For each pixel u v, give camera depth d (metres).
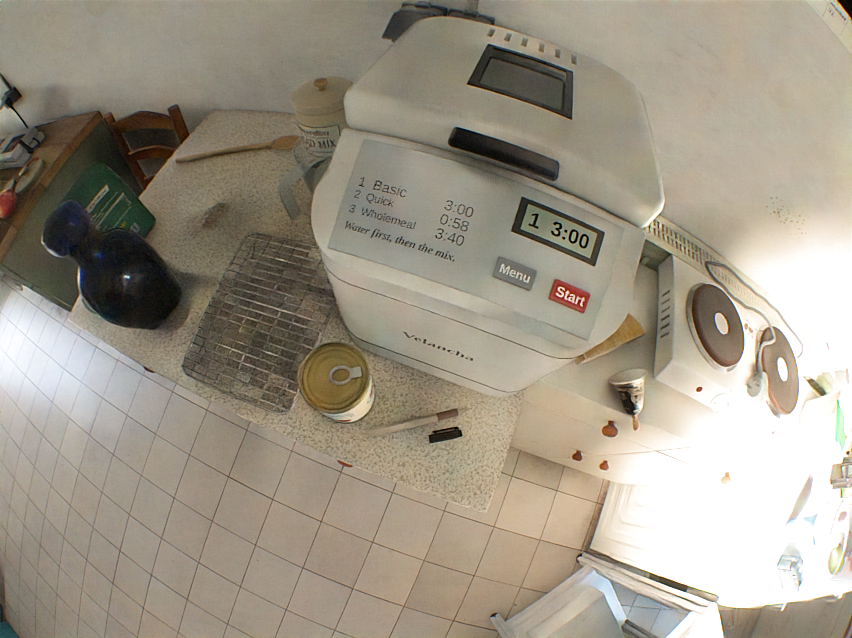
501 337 0.267
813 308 0.377
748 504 0.487
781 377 0.375
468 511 1.209
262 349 0.463
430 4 0.320
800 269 0.347
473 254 0.238
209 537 1.194
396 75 0.215
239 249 0.508
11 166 0.652
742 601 0.364
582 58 0.237
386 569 1.160
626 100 0.216
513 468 1.245
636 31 0.233
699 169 0.367
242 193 0.562
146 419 1.324
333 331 0.486
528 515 1.195
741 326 0.400
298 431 0.451
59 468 1.260
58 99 0.614
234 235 0.537
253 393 0.466
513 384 0.364
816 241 0.271
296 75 0.526
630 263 0.215
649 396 0.456
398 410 0.455
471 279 0.242
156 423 1.319
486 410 0.452
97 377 1.382
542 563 1.140
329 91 0.446
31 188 0.601
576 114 0.204
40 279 0.755
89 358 1.410
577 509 1.189
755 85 0.172
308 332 0.487
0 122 0.702
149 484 1.249
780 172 0.248
